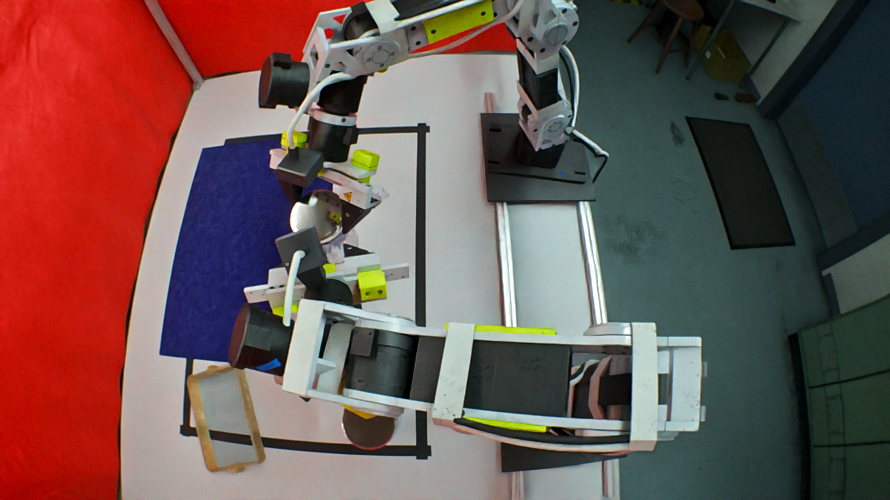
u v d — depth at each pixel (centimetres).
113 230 68.8
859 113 134.3
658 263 172.7
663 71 221.0
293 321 36.1
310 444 65.0
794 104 187.4
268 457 63.8
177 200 83.8
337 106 47.8
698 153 196.9
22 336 41.4
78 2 47.3
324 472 63.2
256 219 81.2
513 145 84.0
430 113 91.8
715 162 194.4
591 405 33.2
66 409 49.1
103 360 62.5
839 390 114.4
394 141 88.7
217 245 79.0
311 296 43.0
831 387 119.8
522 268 77.6
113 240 68.7
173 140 104.5
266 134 90.2
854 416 102.0
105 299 66.2
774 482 130.1
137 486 59.0
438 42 95.9
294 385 29.1
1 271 38.2
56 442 44.5
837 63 141.9
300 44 92.8
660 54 227.4
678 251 174.9
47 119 47.0
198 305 74.0
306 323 31.0
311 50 43.8
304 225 56.3
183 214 82.4
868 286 132.6
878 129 122.4
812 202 183.8
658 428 22.3
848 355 112.1
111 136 66.8
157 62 79.2
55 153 50.8
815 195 180.5
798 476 129.3
